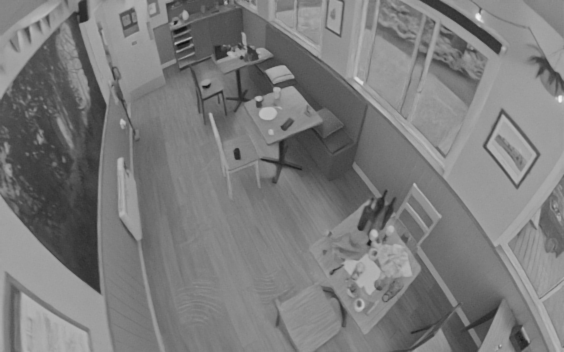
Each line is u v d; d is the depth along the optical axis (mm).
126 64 3698
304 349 1568
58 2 1116
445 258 2050
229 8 4999
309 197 2914
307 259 2466
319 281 2328
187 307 2129
